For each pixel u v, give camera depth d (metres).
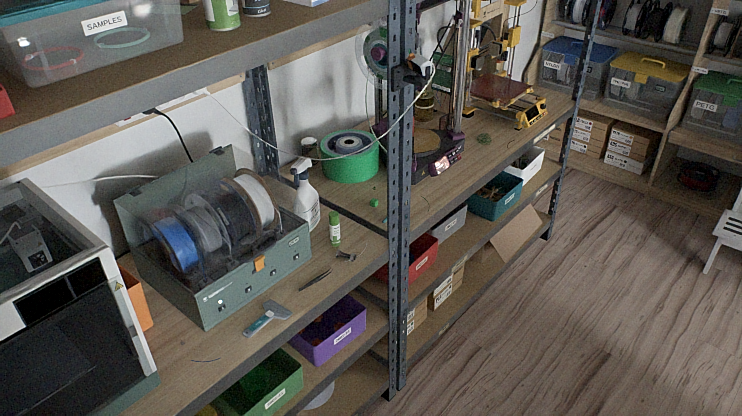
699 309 2.440
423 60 1.310
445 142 2.043
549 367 2.217
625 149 3.153
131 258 1.667
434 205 1.842
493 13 2.235
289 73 1.937
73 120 0.829
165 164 1.703
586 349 2.283
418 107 2.273
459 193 1.893
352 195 1.898
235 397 1.635
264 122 1.875
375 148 1.932
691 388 2.125
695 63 2.758
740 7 2.762
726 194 2.982
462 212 2.190
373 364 2.089
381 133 1.727
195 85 0.961
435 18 2.449
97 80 0.898
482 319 2.424
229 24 1.067
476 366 2.229
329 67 2.073
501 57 2.219
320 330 1.830
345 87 2.181
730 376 2.164
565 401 2.094
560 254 2.746
